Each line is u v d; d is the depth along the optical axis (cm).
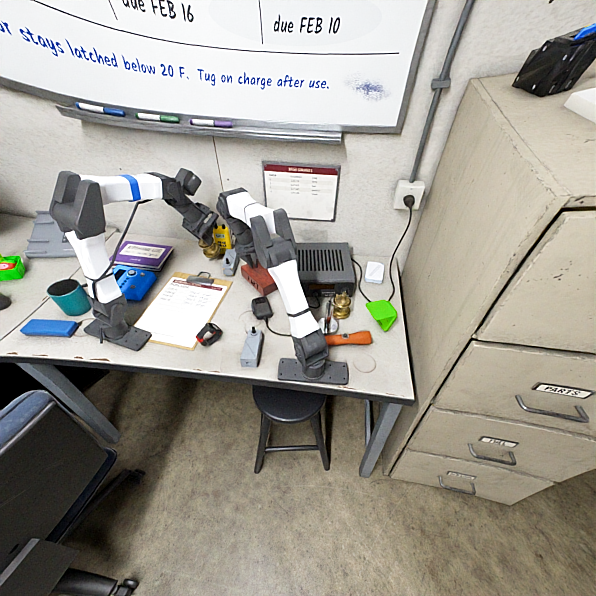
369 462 131.7
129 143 118.9
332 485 142.3
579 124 67.4
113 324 96.2
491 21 87.8
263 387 124.0
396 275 125.0
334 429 158.5
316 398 120.9
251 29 91.0
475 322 71.5
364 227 129.2
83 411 131.2
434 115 100.1
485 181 73.1
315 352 85.8
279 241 80.5
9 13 101.7
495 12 87.1
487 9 86.8
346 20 87.4
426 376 97.3
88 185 76.3
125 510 137.8
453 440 107.6
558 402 84.2
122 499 140.3
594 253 54.9
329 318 100.9
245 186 123.7
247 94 100.8
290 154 113.1
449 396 89.9
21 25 102.5
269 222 81.4
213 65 97.3
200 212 110.1
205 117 106.6
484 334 70.8
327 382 91.4
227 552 128.2
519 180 60.4
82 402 129.8
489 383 83.0
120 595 119.7
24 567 82.0
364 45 89.9
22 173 135.0
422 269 112.1
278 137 101.5
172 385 174.6
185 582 124.1
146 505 138.5
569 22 88.7
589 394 79.6
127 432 158.1
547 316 65.0
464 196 83.4
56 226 135.2
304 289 112.4
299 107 101.1
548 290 60.7
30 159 130.2
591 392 79.0
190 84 101.4
